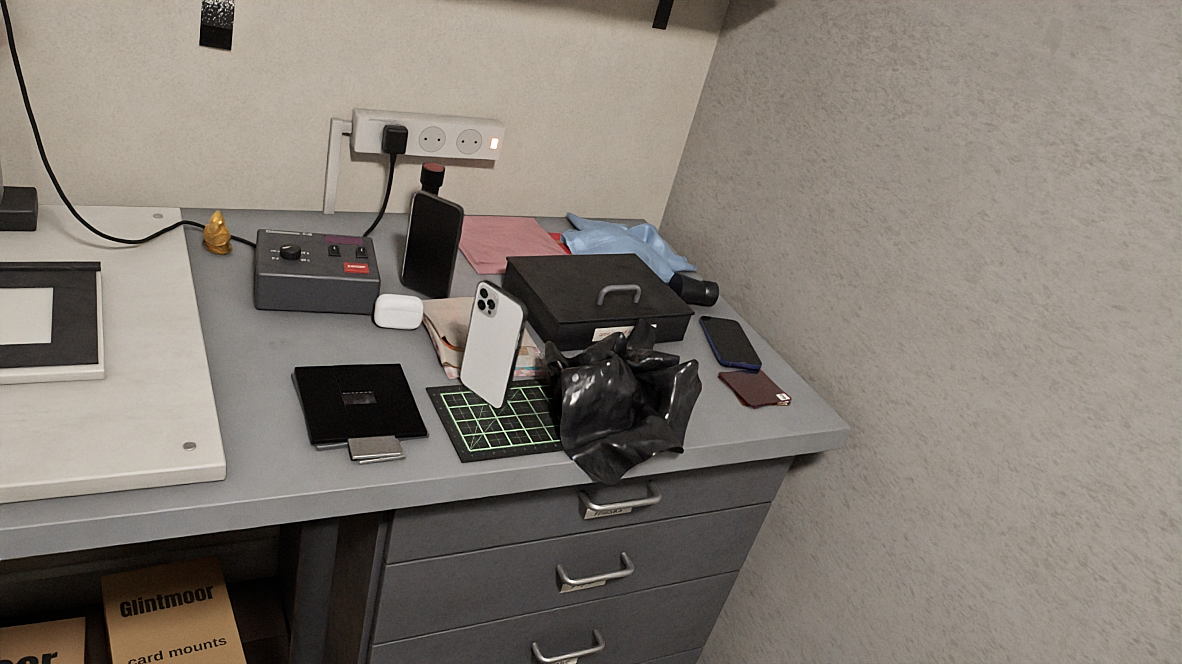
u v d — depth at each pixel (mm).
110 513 778
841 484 1272
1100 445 930
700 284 1364
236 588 1701
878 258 1191
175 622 1381
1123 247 899
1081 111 931
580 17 1353
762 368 1271
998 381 1036
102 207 1167
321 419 933
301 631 1019
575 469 1002
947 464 1106
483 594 1136
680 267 1463
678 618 1381
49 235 1081
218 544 1653
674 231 1617
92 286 990
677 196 1604
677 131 1552
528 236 1437
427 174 1256
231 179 1272
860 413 1233
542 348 1176
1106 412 923
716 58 1483
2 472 759
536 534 1110
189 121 1202
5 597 1507
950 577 1110
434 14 1258
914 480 1154
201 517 818
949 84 1077
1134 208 887
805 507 1341
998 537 1046
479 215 1475
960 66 1061
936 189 1102
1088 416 941
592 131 1480
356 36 1230
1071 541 964
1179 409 858
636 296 1231
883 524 1205
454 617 1139
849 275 1239
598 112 1463
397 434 942
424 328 1148
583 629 1284
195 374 929
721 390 1194
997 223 1028
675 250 1617
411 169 1382
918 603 1157
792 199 1335
